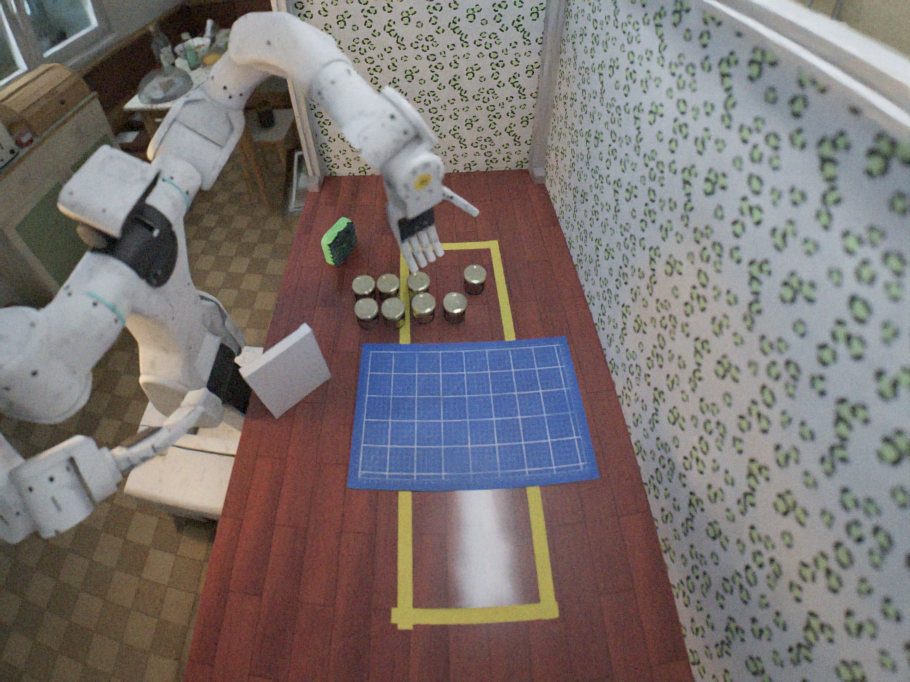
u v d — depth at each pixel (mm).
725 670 222
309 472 602
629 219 694
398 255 1054
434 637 371
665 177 576
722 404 389
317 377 738
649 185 625
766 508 274
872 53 217
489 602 409
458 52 1123
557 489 549
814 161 300
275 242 2072
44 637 551
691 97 507
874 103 211
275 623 385
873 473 177
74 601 667
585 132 913
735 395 369
